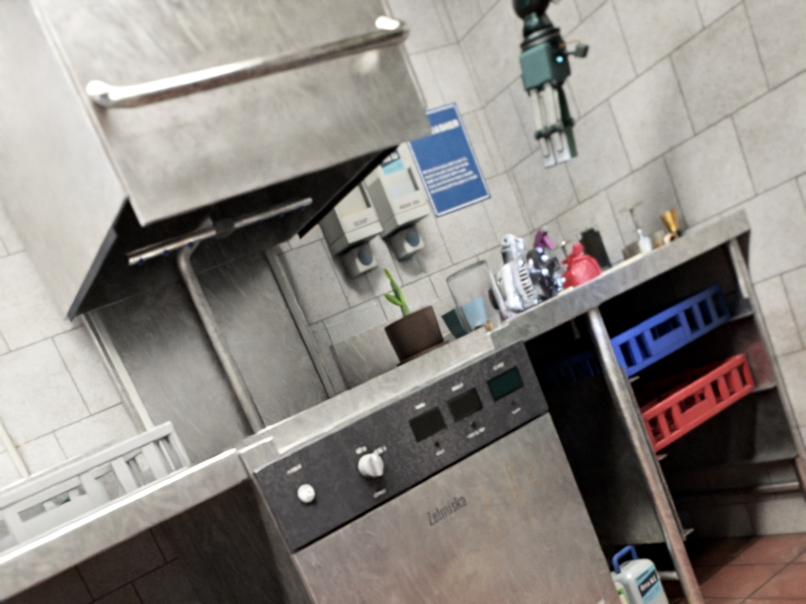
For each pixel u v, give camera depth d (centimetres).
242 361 209.4
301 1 143.4
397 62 152.6
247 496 145.4
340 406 158.0
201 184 134.4
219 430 206.3
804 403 214.0
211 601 196.8
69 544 126.0
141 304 197.3
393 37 143.2
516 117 243.9
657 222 223.3
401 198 225.6
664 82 204.1
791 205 193.8
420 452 153.2
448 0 243.8
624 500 205.9
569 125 180.5
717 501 250.7
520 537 164.8
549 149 177.9
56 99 131.4
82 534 126.9
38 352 190.2
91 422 195.7
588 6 210.5
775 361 212.8
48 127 139.6
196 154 134.1
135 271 195.2
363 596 147.5
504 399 162.7
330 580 144.4
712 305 210.4
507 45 234.9
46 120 138.9
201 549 183.2
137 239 195.5
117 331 194.5
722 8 185.9
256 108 139.1
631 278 183.8
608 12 207.1
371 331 230.0
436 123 243.6
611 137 222.4
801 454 217.8
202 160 134.5
